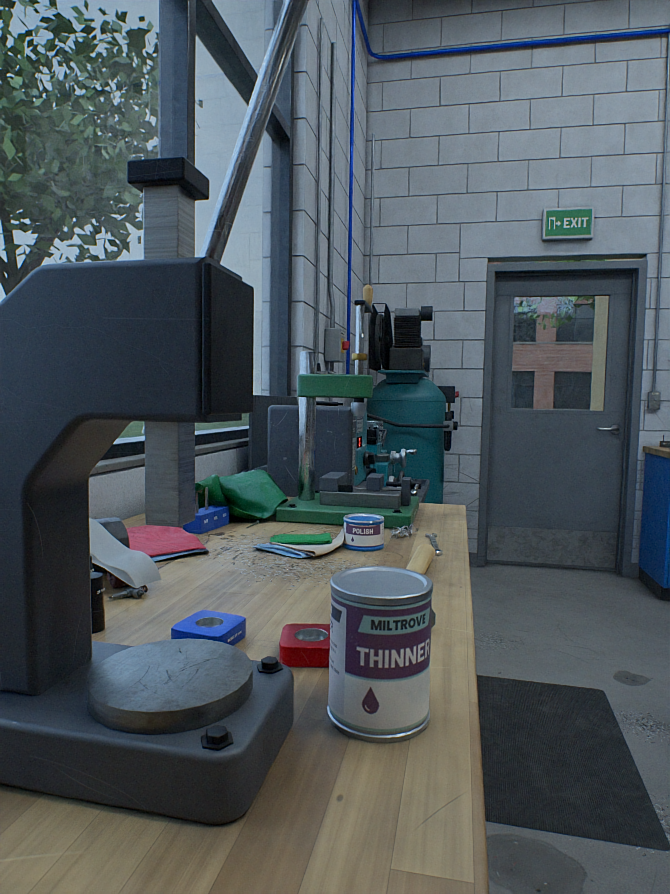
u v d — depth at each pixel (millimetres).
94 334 360
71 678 420
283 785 374
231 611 687
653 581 3586
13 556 384
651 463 3691
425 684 440
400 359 3530
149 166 360
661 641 2840
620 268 3800
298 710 468
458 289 4025
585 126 3785
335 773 388
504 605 3338
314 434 1293
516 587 3672
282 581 806
